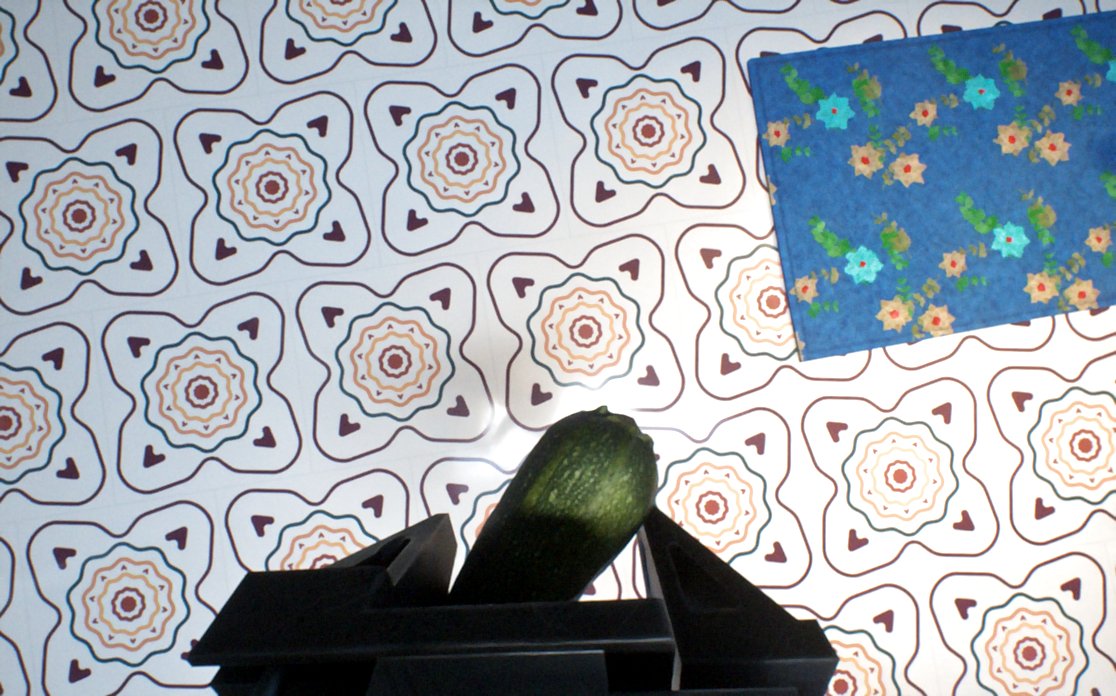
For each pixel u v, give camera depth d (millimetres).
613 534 103
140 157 447
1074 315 455
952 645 442
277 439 439
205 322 442
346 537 437
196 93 450
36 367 439
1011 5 465
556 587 104
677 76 458
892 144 454
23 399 437
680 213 453
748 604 93
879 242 450
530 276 448
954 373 451
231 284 444
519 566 104
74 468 436
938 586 444
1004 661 442
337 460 440
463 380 444
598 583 439
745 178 455
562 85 456
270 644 71
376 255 447
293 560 436
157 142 448
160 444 438
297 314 444
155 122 448
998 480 448
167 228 445
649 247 451
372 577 81
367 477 439
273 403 441
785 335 450
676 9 460
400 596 89
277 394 441
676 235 452
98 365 439
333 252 446
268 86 451
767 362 449
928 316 448
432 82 454
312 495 438
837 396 449
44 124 447
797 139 453
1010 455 449
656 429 445
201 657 71
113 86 449
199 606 433
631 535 107
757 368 448
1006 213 453
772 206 451
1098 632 444
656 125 456
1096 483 449
